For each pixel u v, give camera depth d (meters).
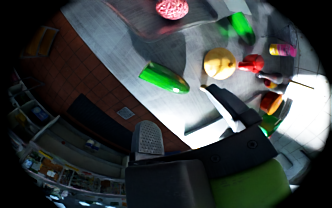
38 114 0.640
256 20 0.100
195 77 0.216
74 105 0.995
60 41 0.426
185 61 0.188
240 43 0.164
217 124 0.323
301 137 0.194
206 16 0.113
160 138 0.111
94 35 0.110
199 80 0.223
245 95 0.285
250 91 0.278
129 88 0.205
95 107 1.096
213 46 0.170
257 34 0.138
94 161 1.123
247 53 0.184
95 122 1.243
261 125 0.380
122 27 0.116
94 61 0.757
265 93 0.306
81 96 0.953
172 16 0.096
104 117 1.221
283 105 0.310
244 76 0.234
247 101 0.297
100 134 1.419
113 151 1.598
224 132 0.369
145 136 0.093
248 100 0.298
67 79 0.765
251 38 0.121
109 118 1.248
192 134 0.329
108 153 1.536
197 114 0.293
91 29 0.097
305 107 0.161
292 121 0.270
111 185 3.665
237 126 0.055
